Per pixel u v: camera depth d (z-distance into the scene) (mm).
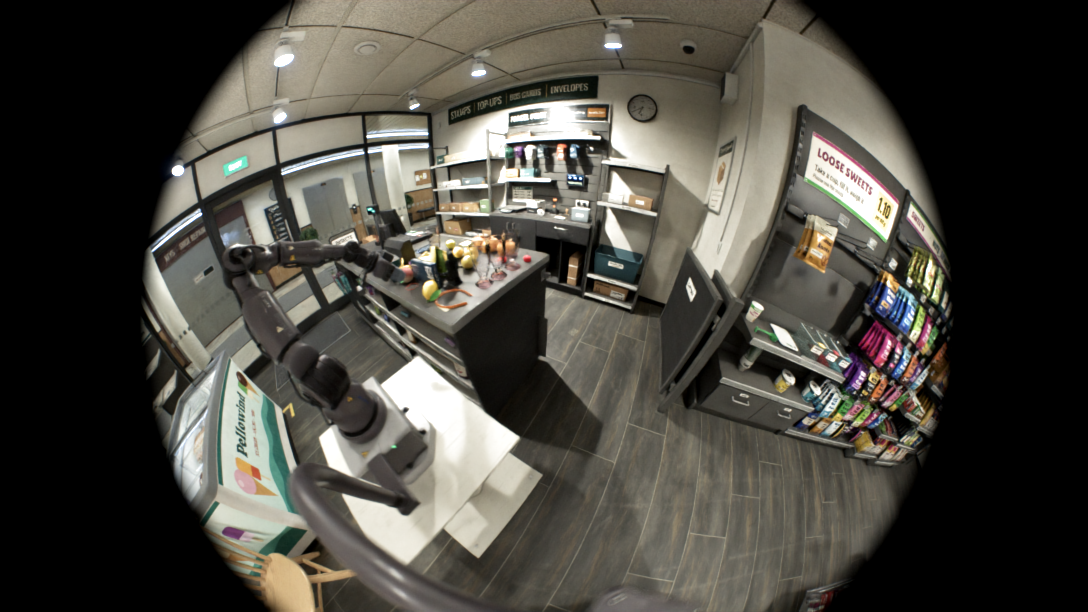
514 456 1070
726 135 923
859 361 393
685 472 935
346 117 1164
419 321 1018
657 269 2202
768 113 381
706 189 1473
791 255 671
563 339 1917
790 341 746
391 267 486
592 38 705
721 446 1023
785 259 705
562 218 2092
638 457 1062
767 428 1001
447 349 875
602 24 529
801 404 719
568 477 986
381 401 343
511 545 661
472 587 440
